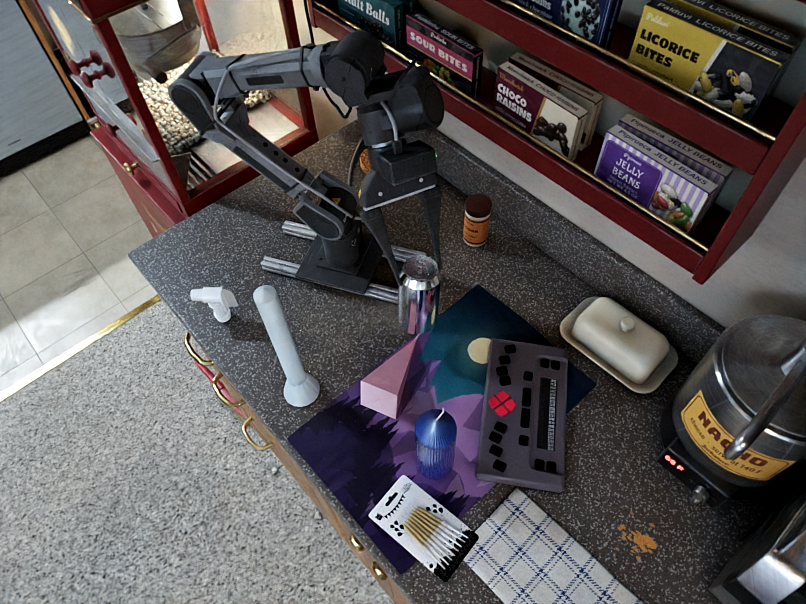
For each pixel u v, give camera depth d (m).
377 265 1.118
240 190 1.273
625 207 0.777
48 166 2.676
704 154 0.736
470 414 0.965
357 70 0.729
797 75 0.635
